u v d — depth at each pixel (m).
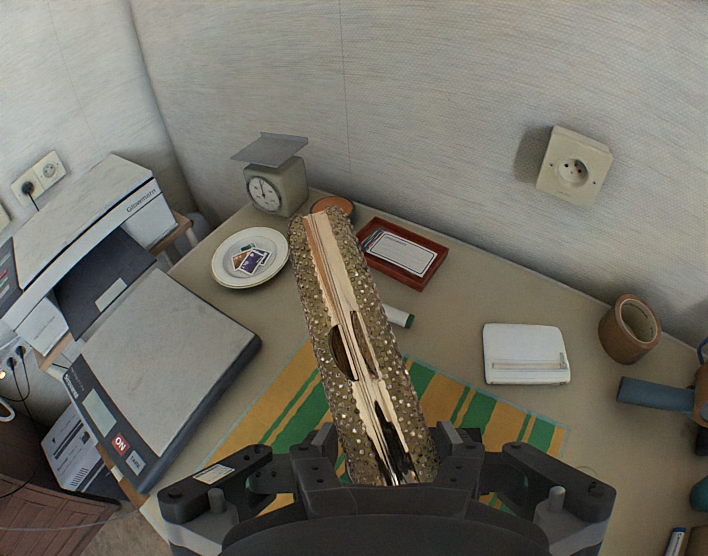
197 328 0.374
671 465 0.216
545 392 0.327
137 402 0.300
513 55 0.292
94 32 0.493
